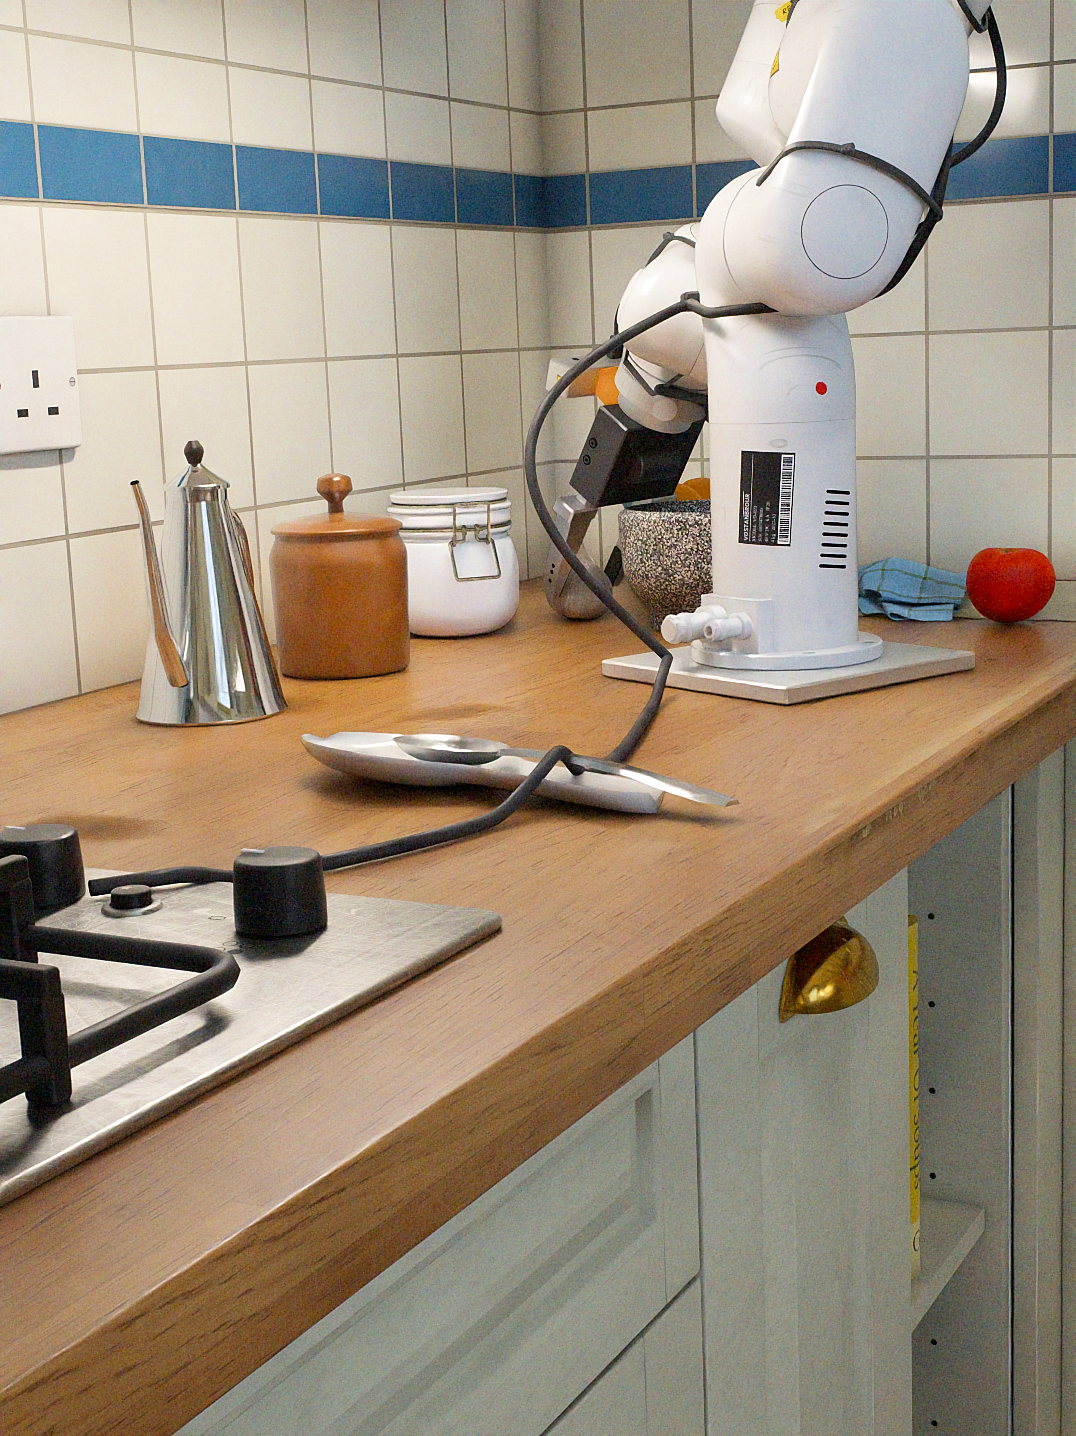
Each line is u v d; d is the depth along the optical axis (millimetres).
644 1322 867
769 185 1217
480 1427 743
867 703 1252
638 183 1905
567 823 976
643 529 1546
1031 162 1737
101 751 1202
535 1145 682
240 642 1278
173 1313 512
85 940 738
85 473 1395
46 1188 572
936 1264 1375
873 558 1866
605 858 907
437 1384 730
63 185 1359
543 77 1932
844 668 1310
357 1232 587
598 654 1489
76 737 1250
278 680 1309
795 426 1296
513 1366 765
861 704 1250
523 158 1913
